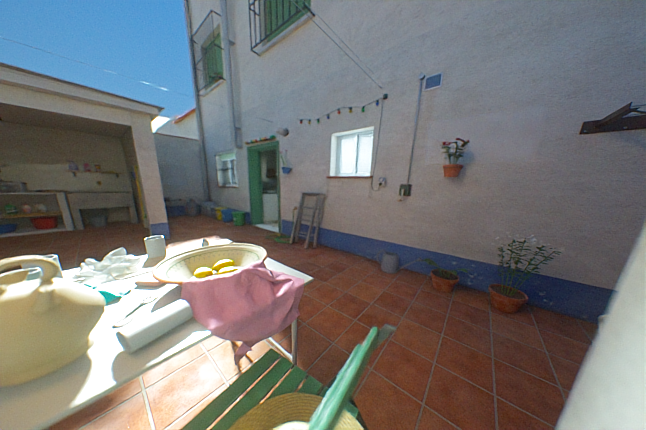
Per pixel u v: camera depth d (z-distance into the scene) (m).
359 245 2.442
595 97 1.175
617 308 0.202
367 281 1.817
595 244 1.262
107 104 2.235
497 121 1.465
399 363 0.985
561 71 1.240
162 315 0.448
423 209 1.895
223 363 0.961
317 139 2.607
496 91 1.443
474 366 0.979
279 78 2.888
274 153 6.837
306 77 2.561
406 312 1.387
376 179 2.158
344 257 2.402
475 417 0.761
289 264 2.154
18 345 0.312
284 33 2.620
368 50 1.993
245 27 3.210
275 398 0.501
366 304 1.466
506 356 1.042
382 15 1.857
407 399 0.820
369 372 0.935
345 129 2.309
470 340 1.145
